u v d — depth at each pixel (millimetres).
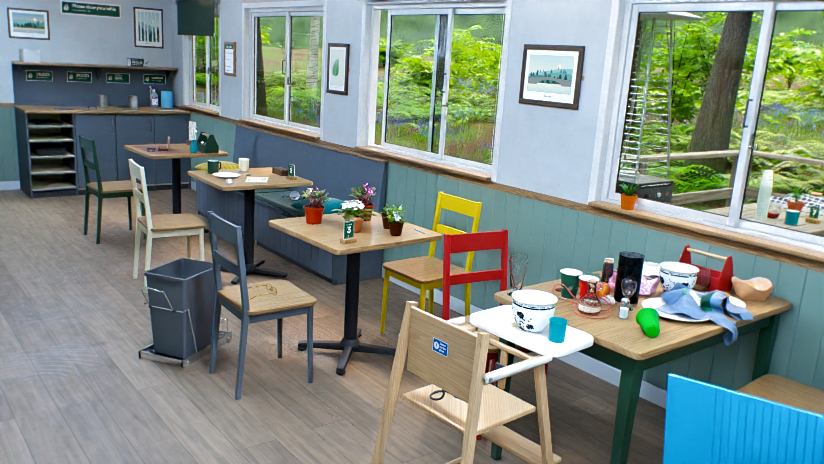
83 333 4199
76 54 8033
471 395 2185
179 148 6525
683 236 3529
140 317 4496
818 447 1943
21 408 3316
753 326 3024
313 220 3955
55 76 7927
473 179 4680
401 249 5383
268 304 3541
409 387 3769
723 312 2851
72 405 3371
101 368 3768
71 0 7880
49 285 4970
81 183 7813
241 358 3480
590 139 3920
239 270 3375
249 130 7117
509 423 3457
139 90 8506
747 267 3292
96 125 7771
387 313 4833
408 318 2409
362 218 3831
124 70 8352
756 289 3047
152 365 3840
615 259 3863
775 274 3194
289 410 3451
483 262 4687
